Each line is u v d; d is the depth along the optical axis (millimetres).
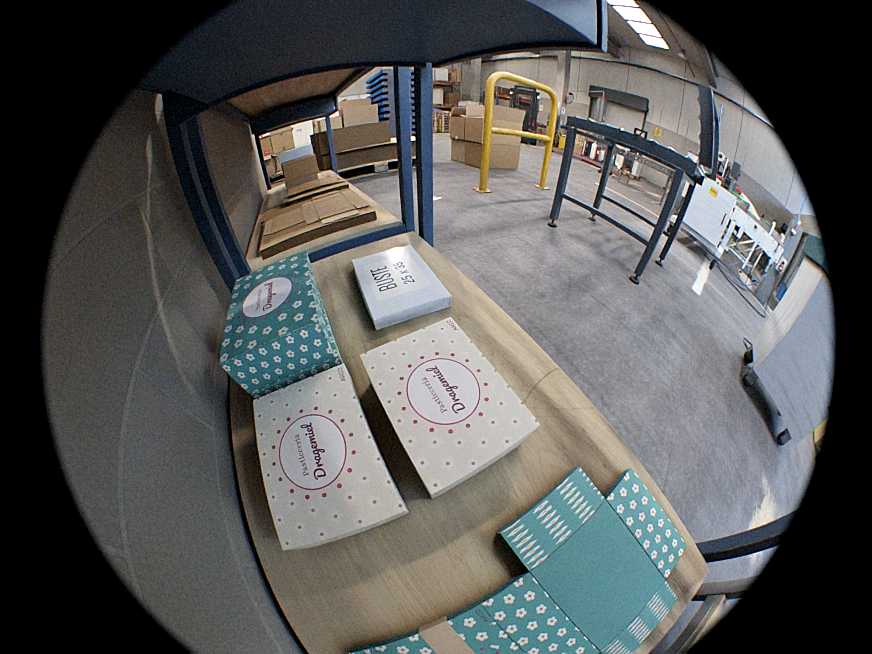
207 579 104
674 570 149
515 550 229
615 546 206
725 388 545
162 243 256
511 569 225
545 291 873
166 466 159
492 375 337
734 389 532
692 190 696
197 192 322
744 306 974
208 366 376
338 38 149
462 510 286
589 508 254
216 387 382
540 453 336
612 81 4435
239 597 126
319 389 319
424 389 323
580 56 4416
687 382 588
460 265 970
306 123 5730
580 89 5901
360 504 226
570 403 389
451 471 254
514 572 222
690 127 3105
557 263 1012
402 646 137
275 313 305
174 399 234
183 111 149
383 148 1968
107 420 83
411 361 352
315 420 289
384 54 259
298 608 165
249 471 297
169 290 279
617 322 775
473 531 266
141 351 179
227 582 130
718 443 416
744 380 529
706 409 507
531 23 108
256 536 229
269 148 2351
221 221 500
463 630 156
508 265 979
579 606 156
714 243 1147
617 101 4858
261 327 287
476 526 271
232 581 140
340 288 592
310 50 164
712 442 426
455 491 305
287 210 960
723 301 963
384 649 131
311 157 1136
